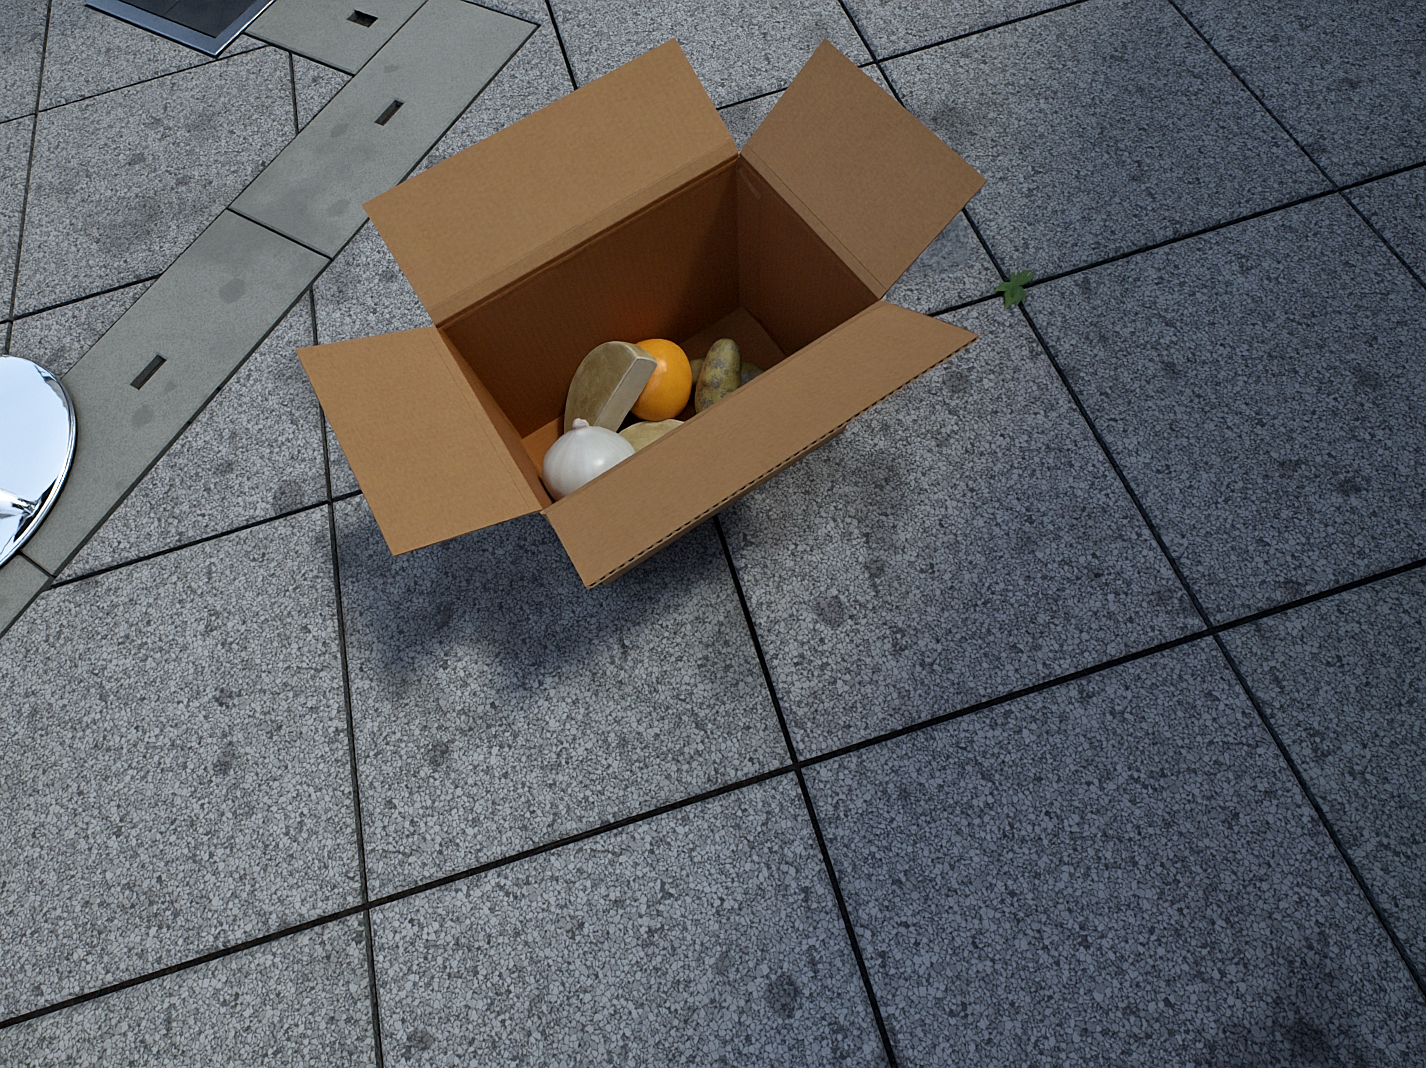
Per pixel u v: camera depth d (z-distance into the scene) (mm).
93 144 902
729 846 531
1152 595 572
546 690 587
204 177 860
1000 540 600
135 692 620
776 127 505
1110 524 597
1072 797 522
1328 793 508
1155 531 597
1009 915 498
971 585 588
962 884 508
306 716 598
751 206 552
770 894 517
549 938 519
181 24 986
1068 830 515
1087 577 582
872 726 553
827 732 555
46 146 909
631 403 606
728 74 844
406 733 585
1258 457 607
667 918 517
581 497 417
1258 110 749
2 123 944
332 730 591
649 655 590
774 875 521
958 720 551
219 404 730
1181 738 530
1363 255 672
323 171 846
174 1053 513
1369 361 631
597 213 504
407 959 522
